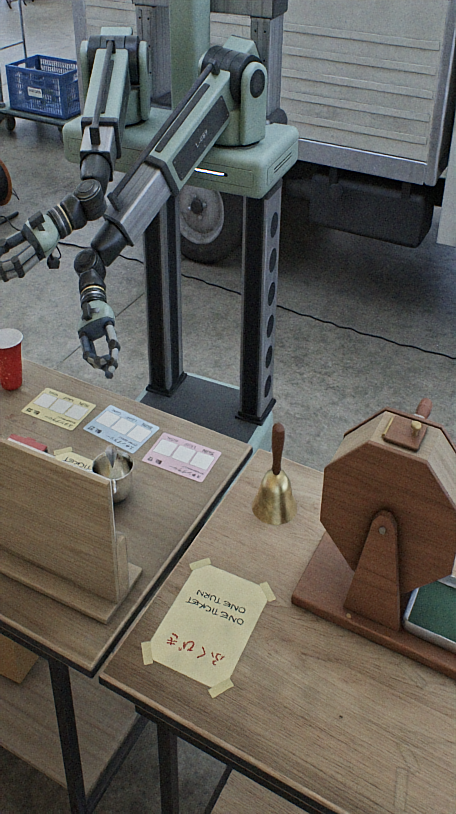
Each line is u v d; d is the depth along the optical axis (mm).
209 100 1754
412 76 3071
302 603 1294
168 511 1485
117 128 1739
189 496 1519
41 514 1281
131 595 1322
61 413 1729
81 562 1287
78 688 1788
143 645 1240
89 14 3701
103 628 1268
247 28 3332
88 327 1624
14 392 1794
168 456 1613
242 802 1581
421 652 1209
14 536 1348
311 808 1085
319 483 1552
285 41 3272
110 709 1746
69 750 1436
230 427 2462
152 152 1748
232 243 3848
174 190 1763
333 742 1112
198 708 1154
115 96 1784
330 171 3440
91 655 1226
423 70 3037
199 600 1314
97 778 1623
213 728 1128
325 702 1163
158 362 2554
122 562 1275
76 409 1741
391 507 1164
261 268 2224
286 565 1378
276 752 1099
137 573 1345
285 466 1592
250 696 1170
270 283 2292
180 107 1740
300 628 1270
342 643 1247
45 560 1335
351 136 3302
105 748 1672
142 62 1911
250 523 1461
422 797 1050
